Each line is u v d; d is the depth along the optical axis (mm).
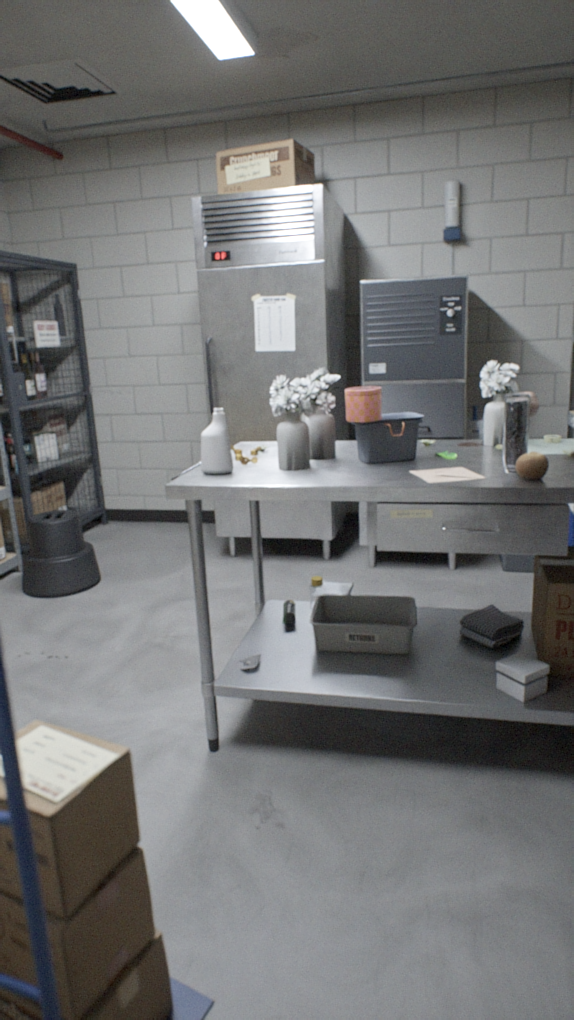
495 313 4020
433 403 3492
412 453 2065
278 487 1817
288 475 1942
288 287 3463
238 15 2679
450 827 1774
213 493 1864
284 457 2004
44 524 3490
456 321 3460
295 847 1730
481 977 1362
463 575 3564
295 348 3536
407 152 3904
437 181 3908
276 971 1395
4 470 3798
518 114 3732
